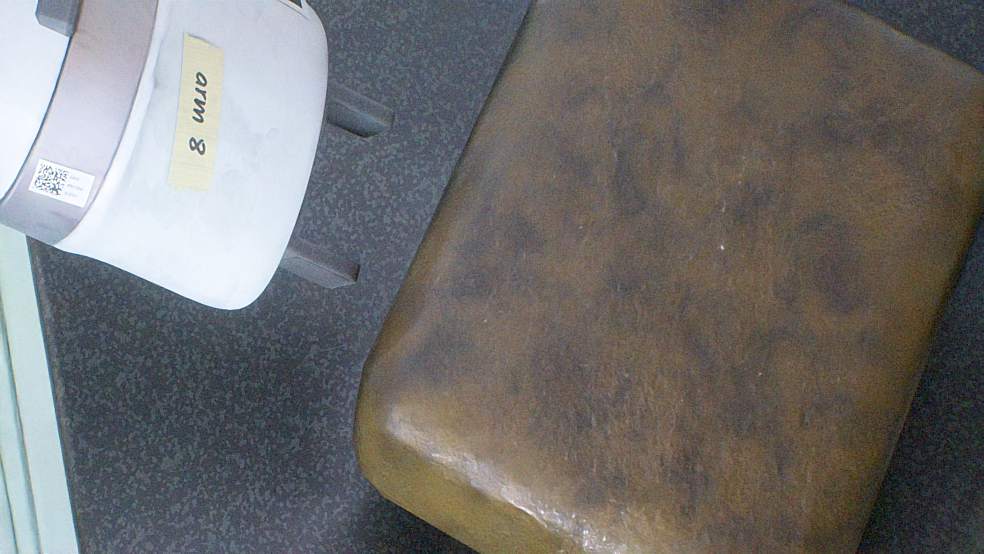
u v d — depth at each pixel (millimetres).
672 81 738
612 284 714
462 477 702
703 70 739
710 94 737
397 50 822
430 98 816
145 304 792
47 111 672
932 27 826
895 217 724
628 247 718
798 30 745
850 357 708
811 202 725
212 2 701
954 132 734
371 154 810
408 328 709
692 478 694
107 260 709
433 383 702
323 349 787
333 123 746
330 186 806
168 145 692
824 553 689
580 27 743
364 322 790
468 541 724
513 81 739
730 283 715
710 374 705
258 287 715
